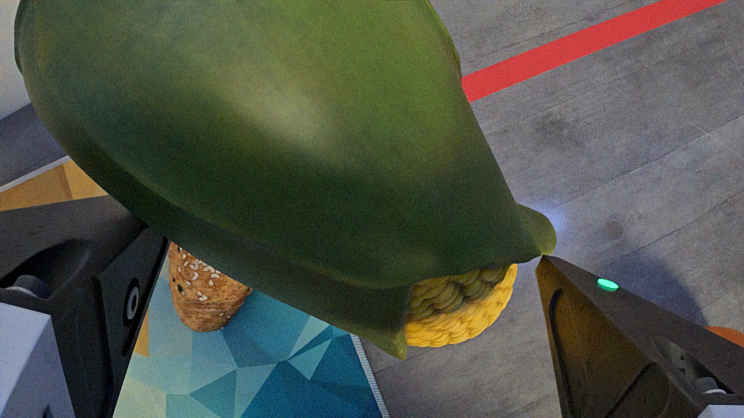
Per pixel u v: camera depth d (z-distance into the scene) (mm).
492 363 322
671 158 336
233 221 72
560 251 329
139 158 65
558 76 340
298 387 317
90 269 72
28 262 70
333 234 78
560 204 332
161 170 66
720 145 337
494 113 337
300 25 64
